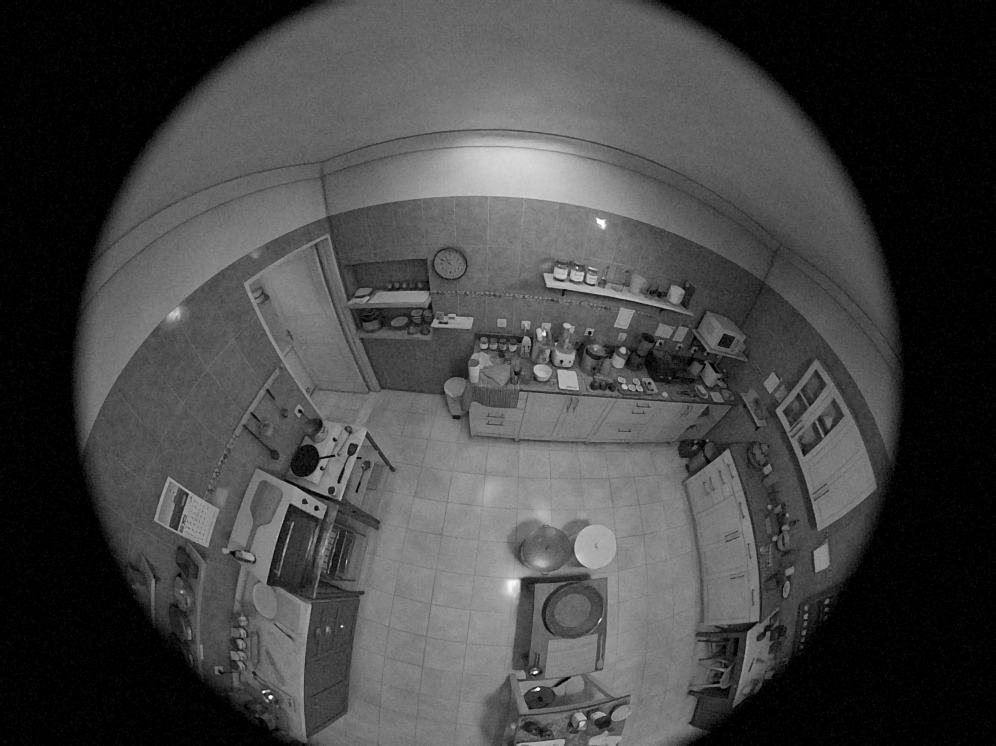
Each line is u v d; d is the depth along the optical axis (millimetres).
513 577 1565
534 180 1250
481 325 2196
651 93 201
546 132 909
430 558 1661
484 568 1623
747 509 1002
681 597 1140
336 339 2294
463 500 2069
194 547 344
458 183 1306
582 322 2054
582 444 2502
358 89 262
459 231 1579
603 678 722
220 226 532
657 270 1562
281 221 984
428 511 1972
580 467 2307
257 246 865
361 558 1462
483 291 1942
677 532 1661
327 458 1437
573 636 861
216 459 705
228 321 793
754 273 1223
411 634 1132
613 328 2050
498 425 2226
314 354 2469
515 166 1189
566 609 1051
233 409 877
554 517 1948
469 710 577
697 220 1143
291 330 2198
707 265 1382
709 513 1465
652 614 1109
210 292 618
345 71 149
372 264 1955
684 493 1958
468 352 2448
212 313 664
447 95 440
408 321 2257
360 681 646
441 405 2858
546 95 414
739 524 1028
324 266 1728
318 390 2950
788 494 768
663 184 1042
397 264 1958
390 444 2451
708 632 640
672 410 1948
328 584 1270
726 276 1379
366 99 345
